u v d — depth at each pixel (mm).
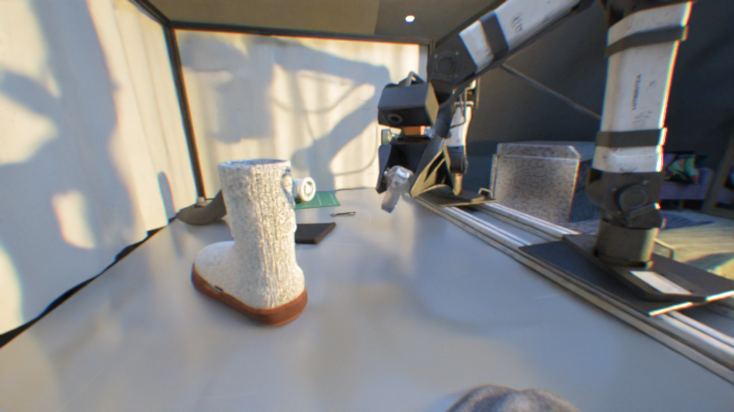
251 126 1020
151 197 712
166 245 616
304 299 376
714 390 258
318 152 1107
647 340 320
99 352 317
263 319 344
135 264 529
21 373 290
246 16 1870
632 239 386
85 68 529
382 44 1064
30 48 413
